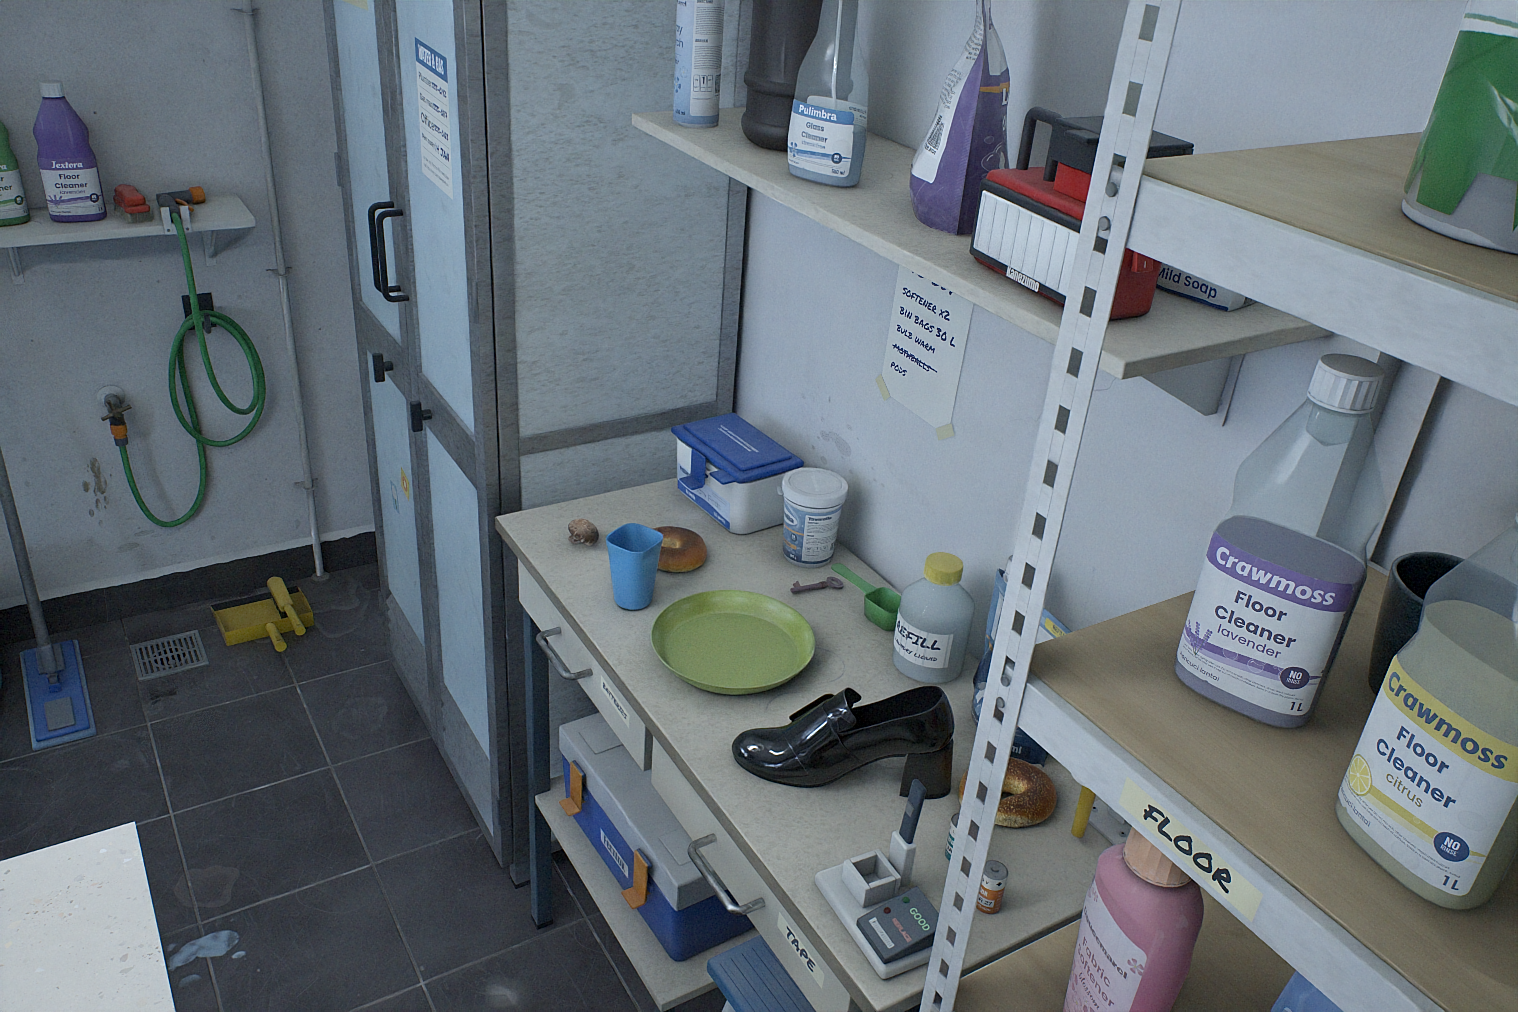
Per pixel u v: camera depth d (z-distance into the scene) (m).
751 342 1.933
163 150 2.491
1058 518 0.807
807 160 1.312
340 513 3.069
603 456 1.917
